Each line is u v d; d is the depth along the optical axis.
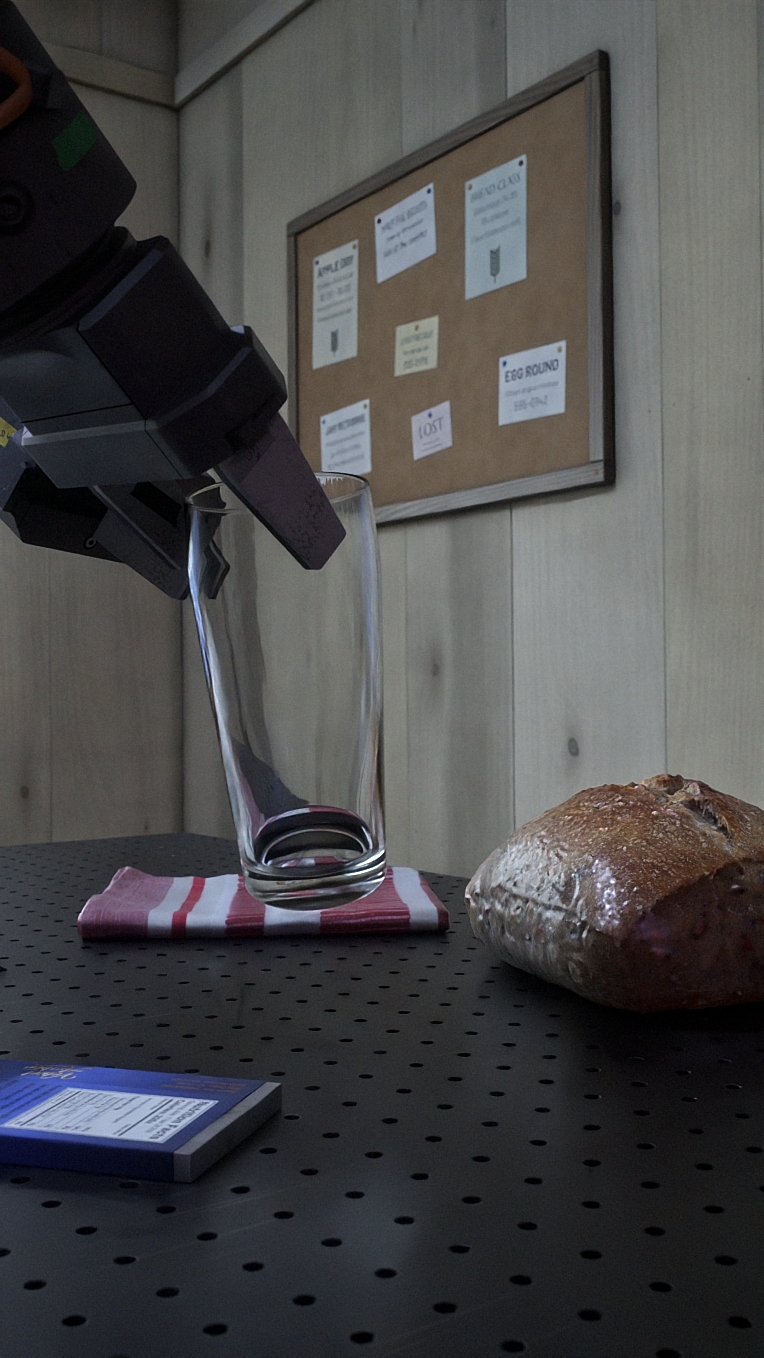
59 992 0.690
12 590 2.788
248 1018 0.632
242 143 2.780
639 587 1.862
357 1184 0.417
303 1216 0.392
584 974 0.625
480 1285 0.345
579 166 1.936
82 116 0.424
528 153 2.027
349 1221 0.388
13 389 0.481
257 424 0.448
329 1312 0.331
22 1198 0.408
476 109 2.149
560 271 1.970
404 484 2.292
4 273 0.414
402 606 2.321
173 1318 0.328
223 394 0.442
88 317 0.428
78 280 0.441
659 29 1.825
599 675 1.927
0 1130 0.442
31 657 2.810
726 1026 0.608
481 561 2.144
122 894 0.916
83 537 0.616
